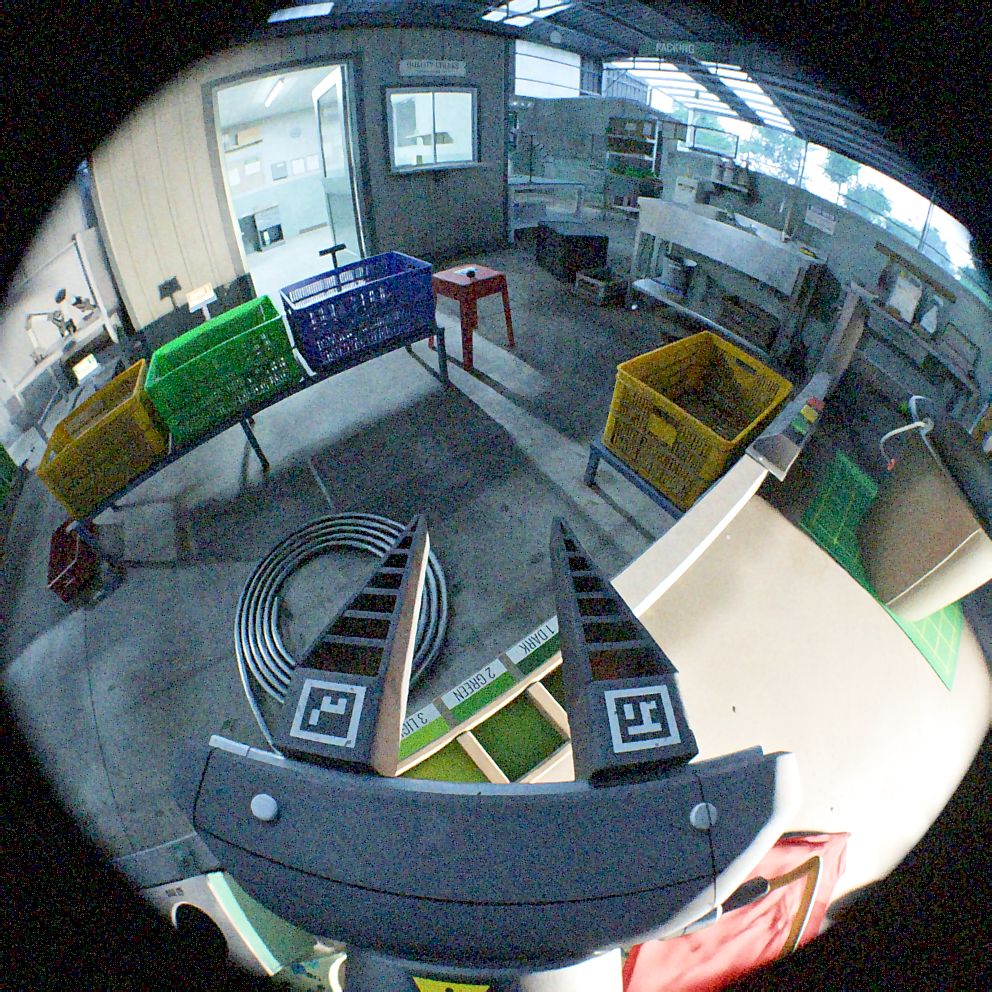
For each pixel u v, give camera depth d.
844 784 0.242
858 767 0.250
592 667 0.098
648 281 2.512
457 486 1.472
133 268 1.530
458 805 0.055
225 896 0.135
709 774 0.058
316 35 1.044
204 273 1.983
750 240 1.560
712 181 1.754
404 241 2.891
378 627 0.103
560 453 1.586
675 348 1.240
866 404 0.736
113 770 0.634
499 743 0.258
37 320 1.276
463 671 1.039
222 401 1.360
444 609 1.136
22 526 1.253
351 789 0.056
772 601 0.411
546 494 1.449
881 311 1.179
